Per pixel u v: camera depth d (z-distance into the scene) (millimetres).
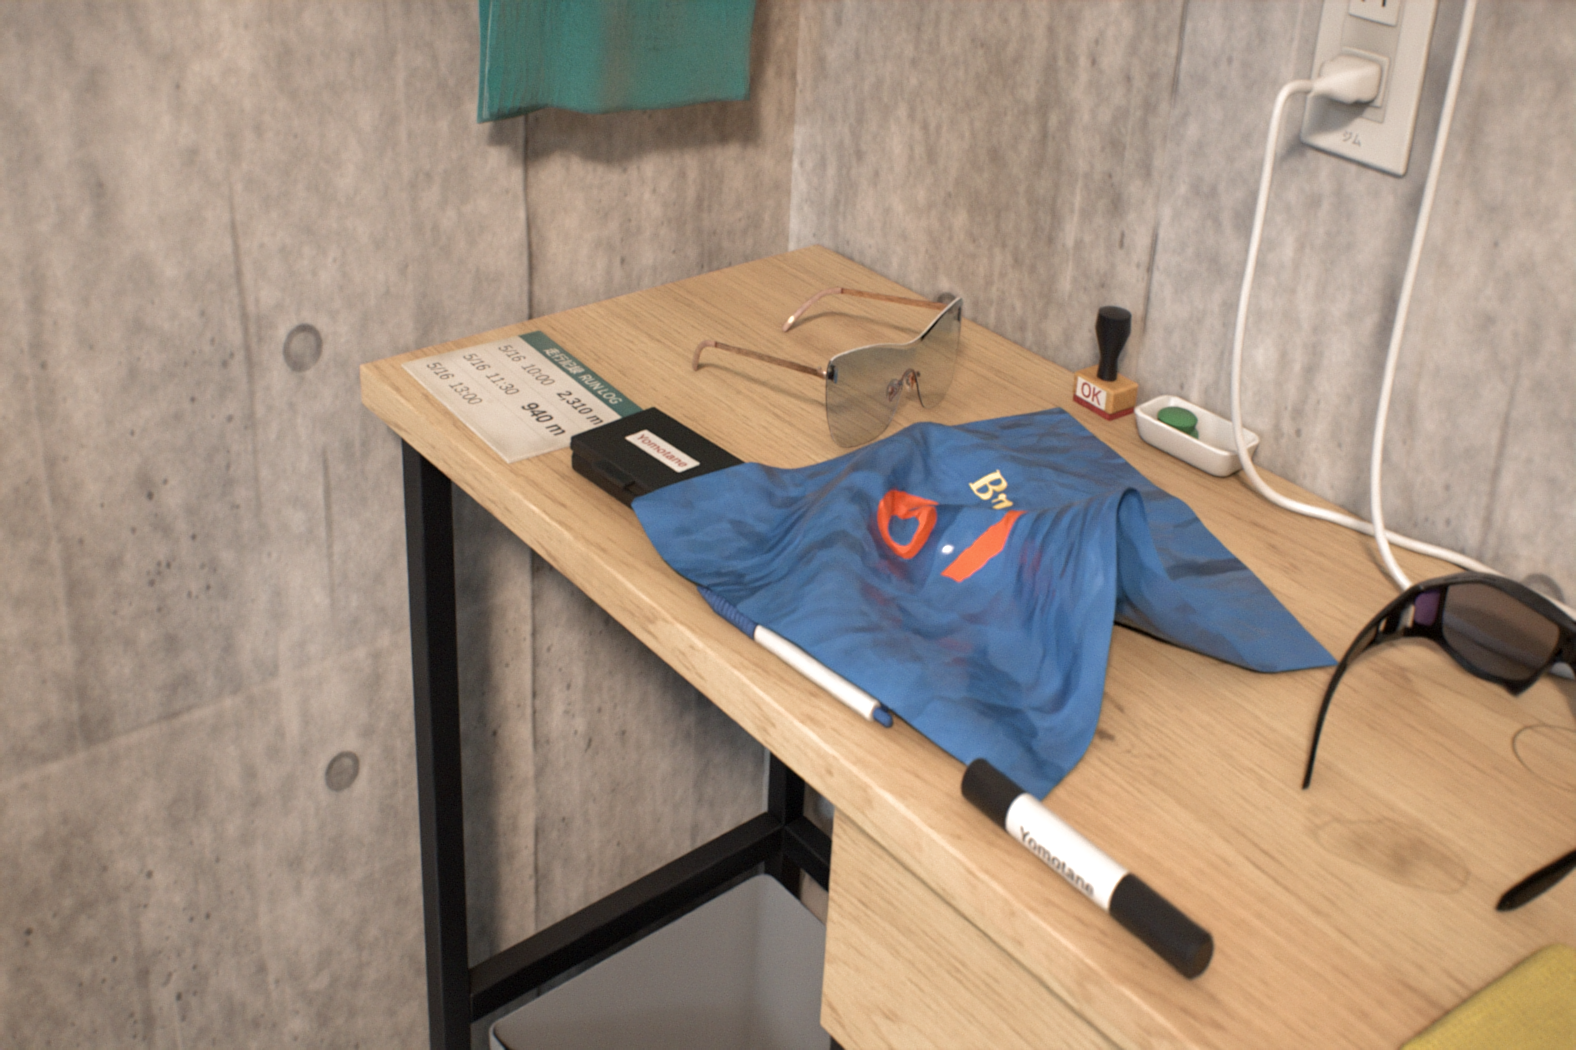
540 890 1409
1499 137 878
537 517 927
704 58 1178
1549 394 886
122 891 1136
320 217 1075
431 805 1183
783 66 1299
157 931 1165
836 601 818
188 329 1039
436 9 1084
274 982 1249
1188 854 709
